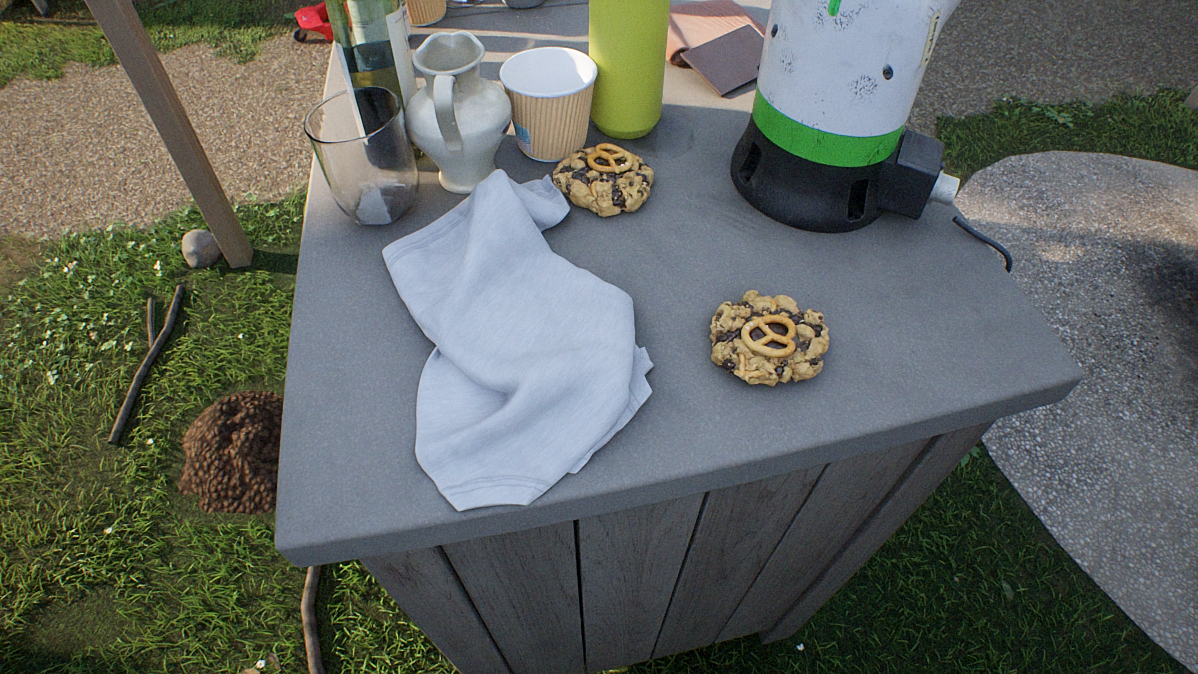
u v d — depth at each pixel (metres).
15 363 1.480
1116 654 1.115
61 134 2.145
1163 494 1.326
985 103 2.370
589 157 0.579
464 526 0.407
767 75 0.515
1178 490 1.332
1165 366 1.561
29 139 2.130
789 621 1.021
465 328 0.459
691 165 0.623
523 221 0.517
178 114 1.358
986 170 2.077
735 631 1.012
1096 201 2.002
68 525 1.232
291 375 0.460
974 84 2.462
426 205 0.580
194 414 1.419
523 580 0.590
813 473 0.549
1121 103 2.450
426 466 0.411
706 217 0.576
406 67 0.547
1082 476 1.356
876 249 0.557
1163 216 1.969
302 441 0.427
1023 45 2.737
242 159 2.036
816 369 0.457
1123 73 2.627
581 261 0.538
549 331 0.461
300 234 1.804
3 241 1.768
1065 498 1.322
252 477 1.291
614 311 0.468
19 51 2.549
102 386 1.458
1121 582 1.200
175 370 1.494
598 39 0.567
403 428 0.436
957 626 1.158
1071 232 1.893
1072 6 3.088
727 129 0.664
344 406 0.445
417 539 0.408
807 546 0.722
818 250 0.554
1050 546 1.257
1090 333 1.629
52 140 2.126
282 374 1.486
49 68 2.468
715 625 0.936
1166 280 1.771
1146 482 1.345
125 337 1.556
